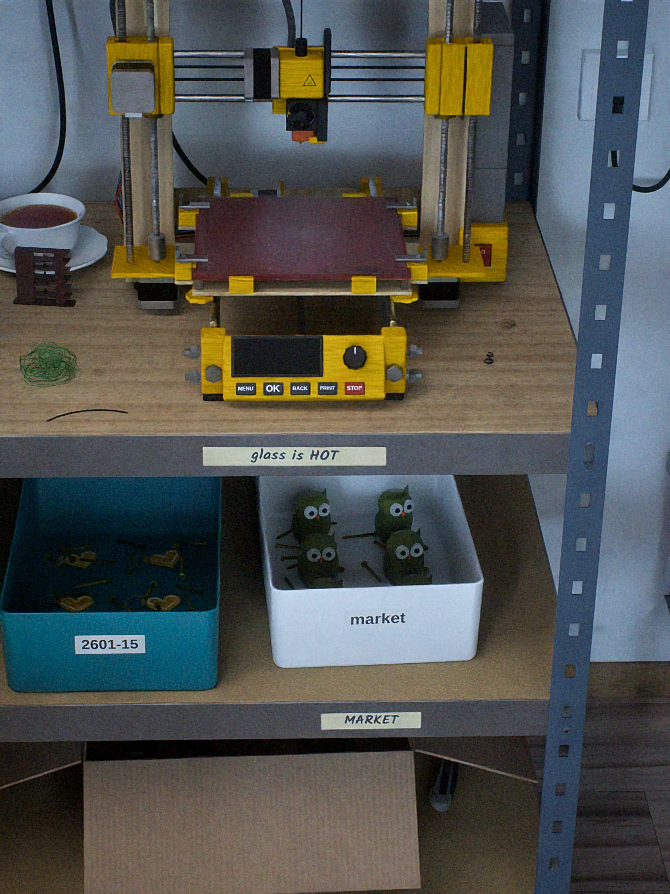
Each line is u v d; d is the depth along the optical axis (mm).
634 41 1776
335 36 2393
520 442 1963
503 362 2090
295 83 2019
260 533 2310
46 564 2311
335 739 2510
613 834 2590
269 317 2175
